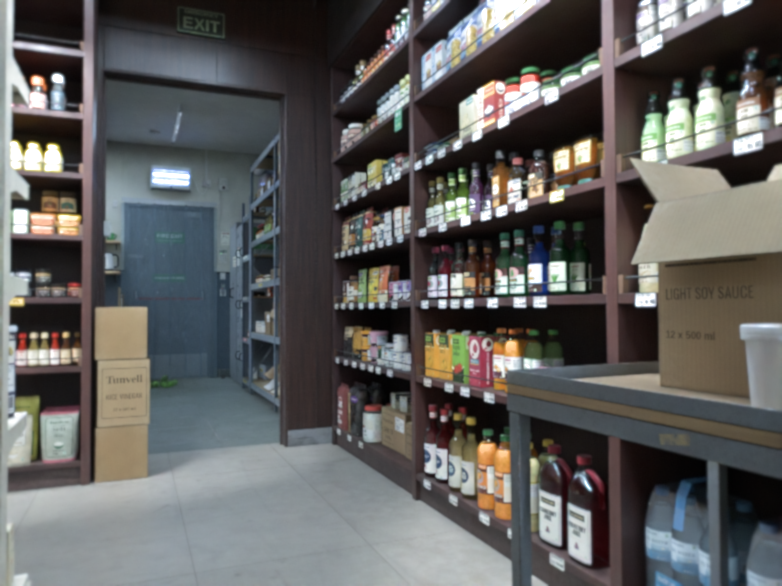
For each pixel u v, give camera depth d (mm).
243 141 7282
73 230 2996
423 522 2413
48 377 3254
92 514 2529
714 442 664
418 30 2684
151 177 7262
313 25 3878
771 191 792
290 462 3371
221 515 2508
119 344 3044
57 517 2495
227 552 2125
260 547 2168
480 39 2281
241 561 2049
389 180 2978
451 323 2771
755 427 622
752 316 824
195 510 2573
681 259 858
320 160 3871
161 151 7437
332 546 2174
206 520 2450
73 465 2930
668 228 912
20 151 2935
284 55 3802
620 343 1566
